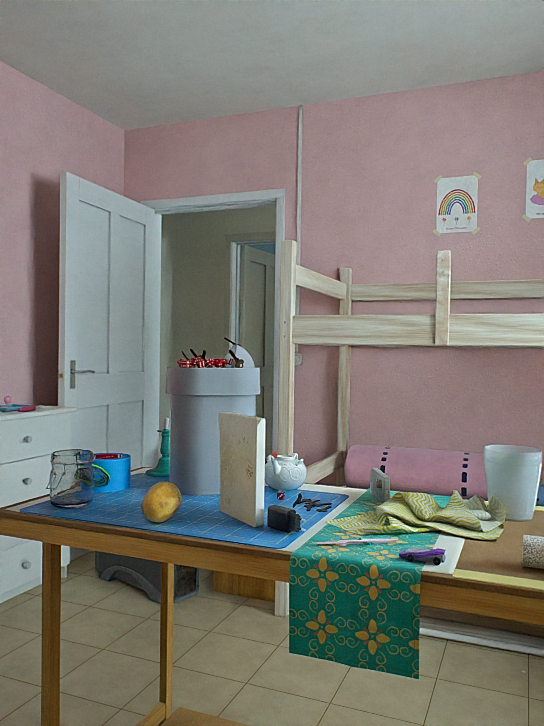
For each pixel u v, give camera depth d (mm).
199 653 2348
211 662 2282
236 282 5315
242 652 2361
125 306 3789
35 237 3422
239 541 1113
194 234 5373
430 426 3416
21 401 3355
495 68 3161
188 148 3962
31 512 1287
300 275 2794
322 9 2643
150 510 1193
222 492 1314
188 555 1132
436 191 3386
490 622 2612
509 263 3251
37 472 2877
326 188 3621
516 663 2311
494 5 2592
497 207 3270
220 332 5292
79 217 3348
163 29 2829
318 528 1213
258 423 1197
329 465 3278
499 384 3278
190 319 5400
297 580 1042
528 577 965
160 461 1693
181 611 2723
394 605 983
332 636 1023
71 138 3671
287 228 3716
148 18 2737
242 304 5377
